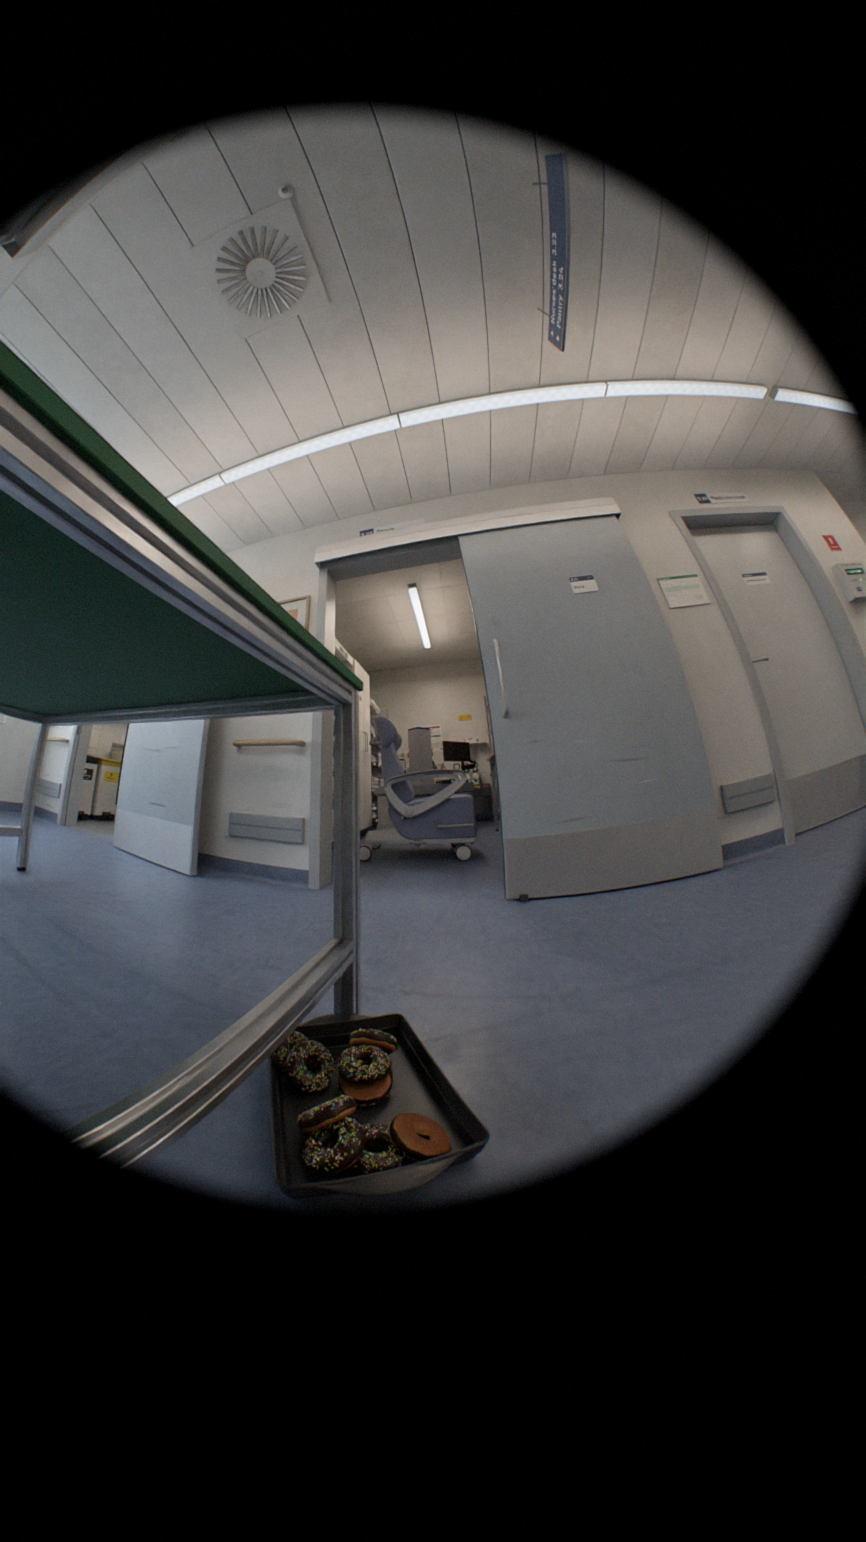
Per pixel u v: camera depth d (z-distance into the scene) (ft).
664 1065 0.746
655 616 4.716
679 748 3.898
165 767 6.485
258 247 2.847
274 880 5.384
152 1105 0.491
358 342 4.305
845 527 3.519
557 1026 1.386
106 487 0.791
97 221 1.981
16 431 0.542
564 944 2.496
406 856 7.780
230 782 6.454
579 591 5.351
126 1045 1.165
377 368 4.730
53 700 3.434
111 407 4.882
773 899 1.747
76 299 2.932
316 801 5.713
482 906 3.952
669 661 4.390
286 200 2.280
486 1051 1.305
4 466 0.541
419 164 1.831
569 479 6.595
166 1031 1.395
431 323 3.953
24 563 1.090
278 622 1.667
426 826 7.344
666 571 5.113
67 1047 0.972
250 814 5.970
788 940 1.106
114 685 2.738
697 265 1.970
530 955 2.432
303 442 6.050
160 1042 1.277
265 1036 0.944
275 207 2.355
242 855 5.770
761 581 4.552
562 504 6.059
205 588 1.188
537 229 2.383
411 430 5.886
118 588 1.326
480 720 16.183
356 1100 0.968
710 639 4.407
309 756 6.140
